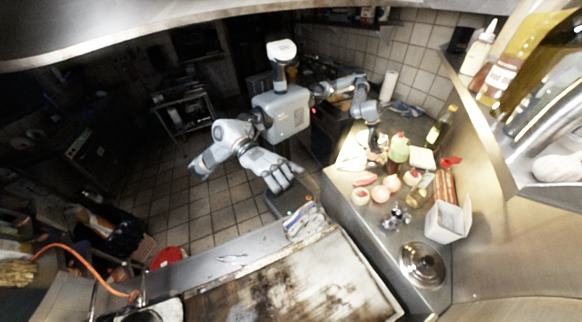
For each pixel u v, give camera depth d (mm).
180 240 1557
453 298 447
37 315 471
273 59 653
